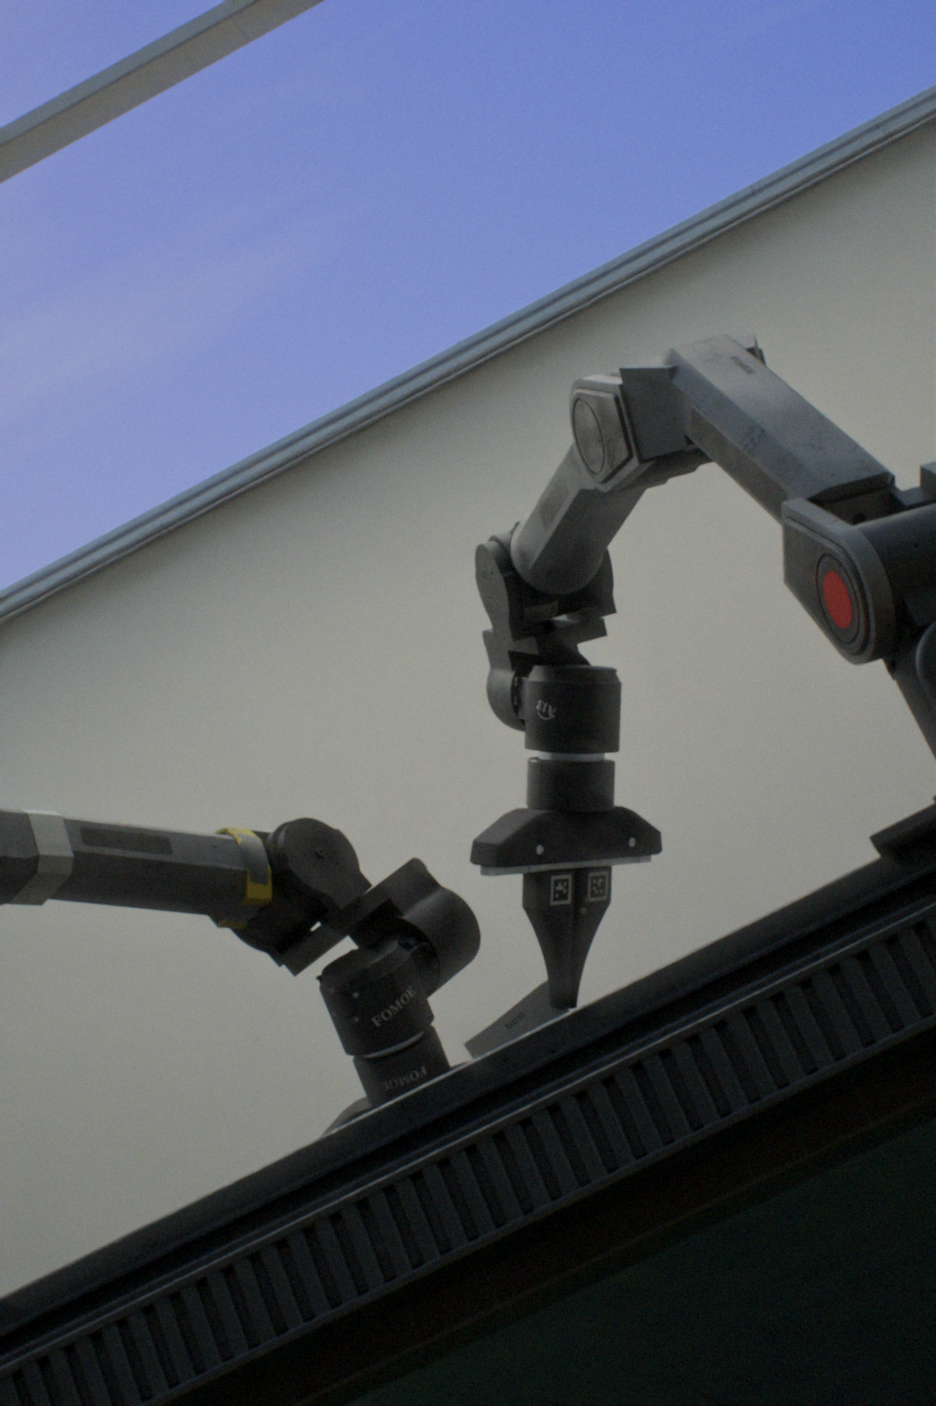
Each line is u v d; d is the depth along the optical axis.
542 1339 1.392
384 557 2.450
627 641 2.353
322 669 2.433
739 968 1.211
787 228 2.431
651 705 2.327
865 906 1.203
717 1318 1.484
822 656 2.294
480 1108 1.231
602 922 2.279
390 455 2.481
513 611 1.782
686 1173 1.184
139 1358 1.191
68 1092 2.378
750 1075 1.149
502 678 1.862
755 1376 1.632
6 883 1.651
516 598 1.778
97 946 2.415
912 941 1.145
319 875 1.768
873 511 1.352
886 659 1.301
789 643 2.307
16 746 2.504
